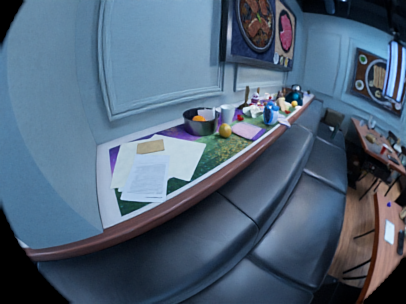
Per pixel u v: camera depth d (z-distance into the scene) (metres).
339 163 0.958
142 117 0.631
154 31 0.484
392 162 0.438
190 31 0.608
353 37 1.087
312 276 0.208
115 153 0.456
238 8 0.656
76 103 0.302
